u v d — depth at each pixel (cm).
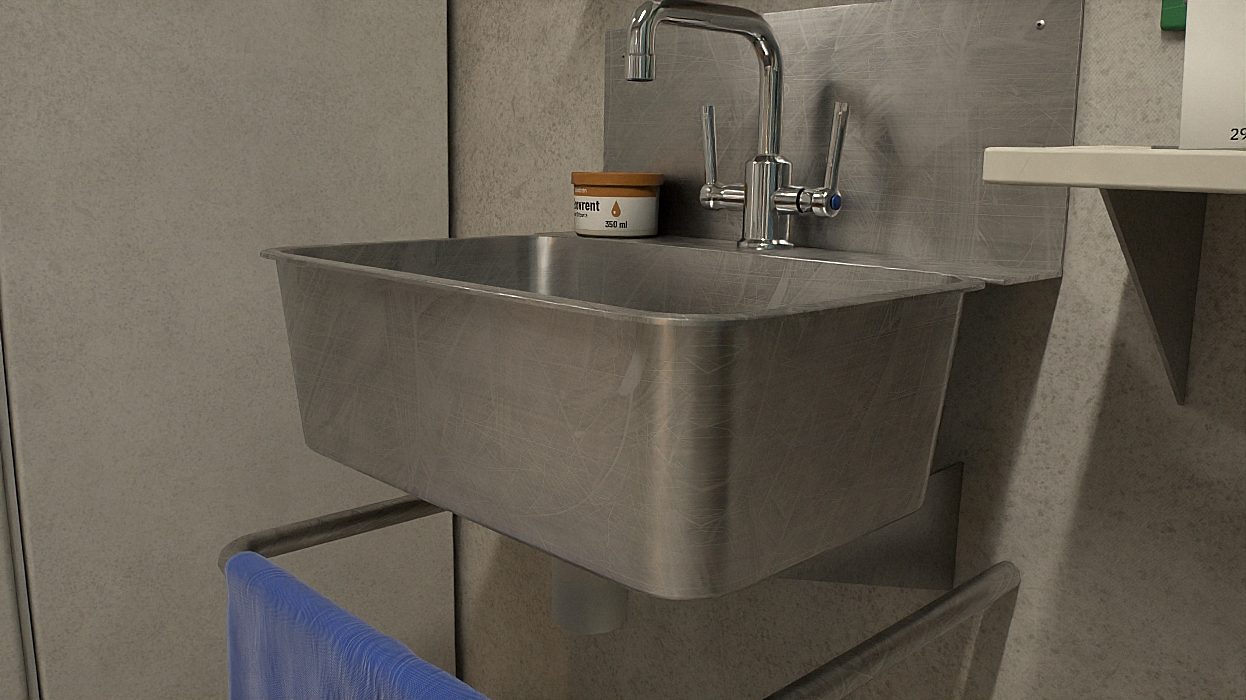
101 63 100.8
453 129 134.5
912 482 71.3
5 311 98.0
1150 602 77.1
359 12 120.0
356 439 79.4
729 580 58.2
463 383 67.0
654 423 54.9
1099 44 75.1
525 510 64.8
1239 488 71.6
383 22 122.4
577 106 116.8
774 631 104.7
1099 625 80.1
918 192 86.7
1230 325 70.9
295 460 122.5
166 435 110.9
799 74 94.0
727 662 109.9
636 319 52.5
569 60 116.9
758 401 56.0
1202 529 73.8
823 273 82.7
